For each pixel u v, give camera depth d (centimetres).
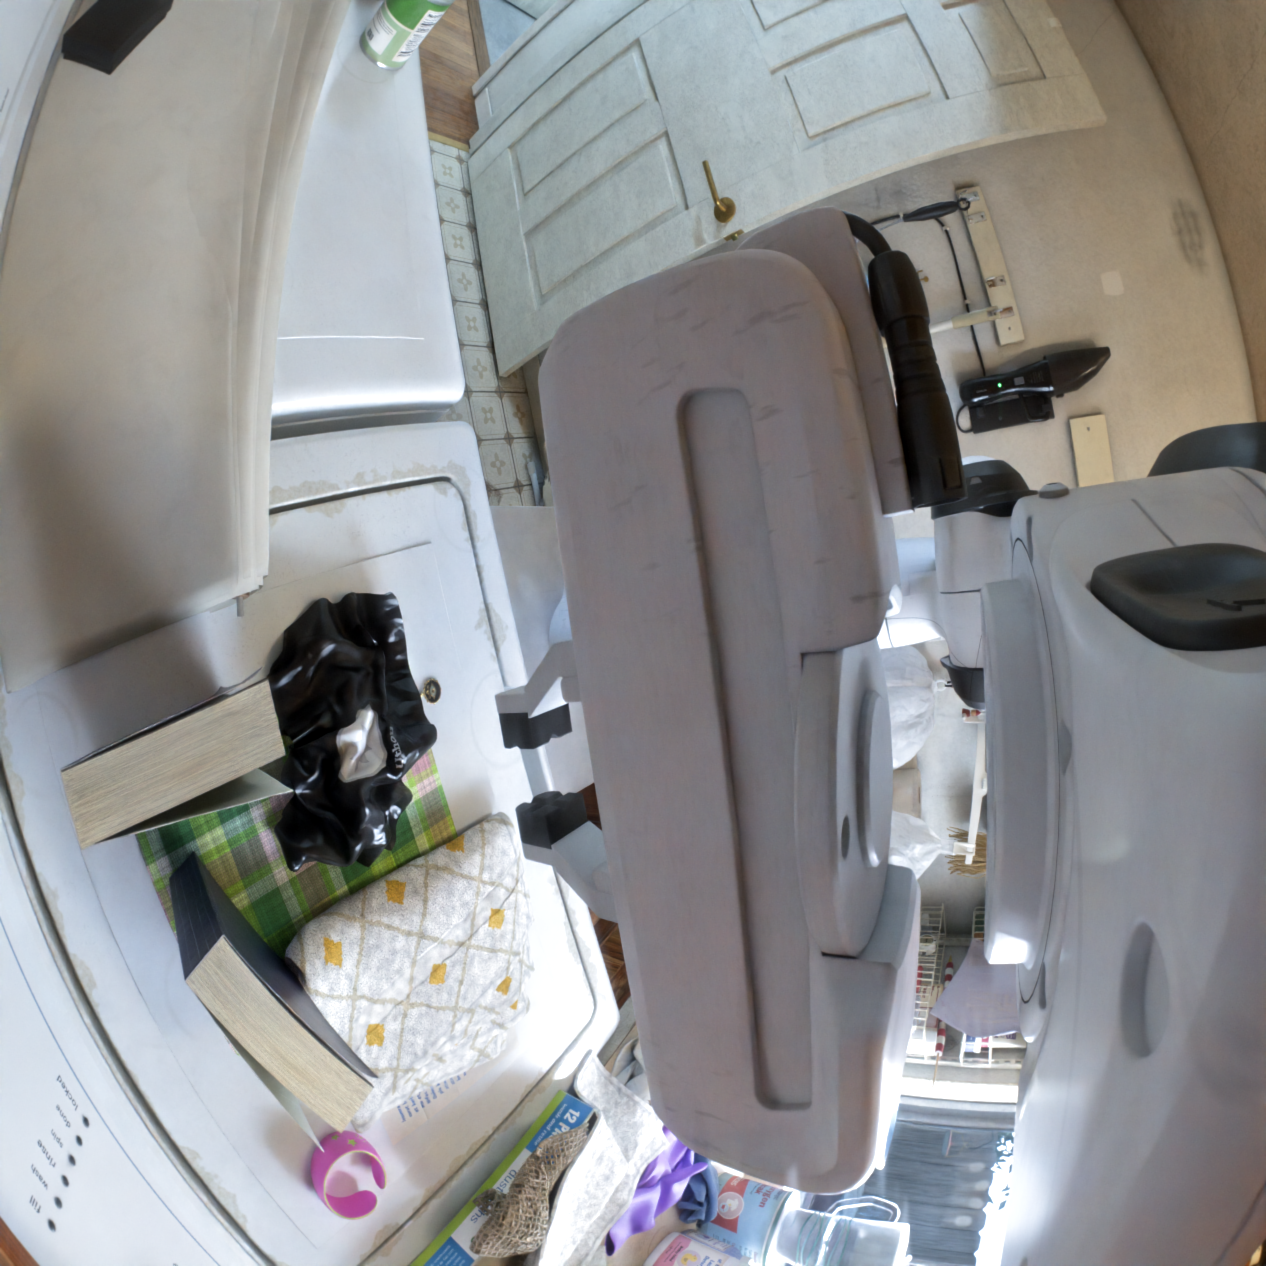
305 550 37.2
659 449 10.2
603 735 12.0
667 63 108.5
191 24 18.7
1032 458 98.7
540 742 15.3
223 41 22.5
